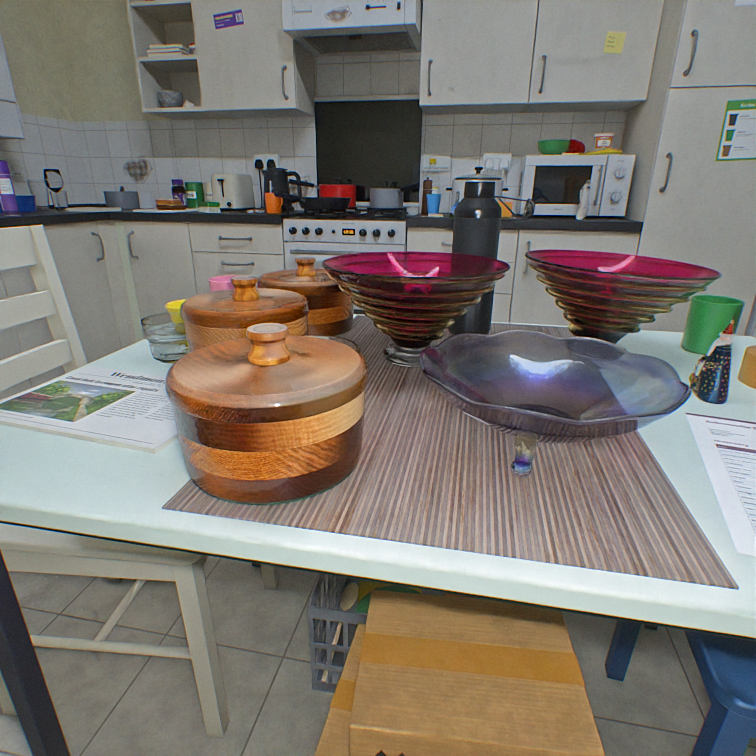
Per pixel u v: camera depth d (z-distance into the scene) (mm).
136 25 2470
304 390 420
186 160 2927
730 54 1799
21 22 2591
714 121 1879
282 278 975
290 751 952
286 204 2618
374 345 917
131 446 548
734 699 590
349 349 529
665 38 1957
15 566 872
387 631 716
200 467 448
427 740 584
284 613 1262
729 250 2023
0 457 531
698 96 1861
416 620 735
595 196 2168
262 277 971
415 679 646
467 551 398
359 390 463
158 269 2567
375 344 923
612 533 417
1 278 1987
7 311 964
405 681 644
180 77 2754
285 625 1228
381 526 423
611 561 386
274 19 2294
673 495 470
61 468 511
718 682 610
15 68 2578
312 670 1048
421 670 659
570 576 374
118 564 851
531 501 459
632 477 500
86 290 2427
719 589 363
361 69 2574
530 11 2093
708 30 1787
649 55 2067
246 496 443
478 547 400
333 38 2290
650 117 2061
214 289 1015
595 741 575
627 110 2391
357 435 487
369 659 673
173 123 2864
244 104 2454
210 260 2491
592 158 2152
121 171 3032
